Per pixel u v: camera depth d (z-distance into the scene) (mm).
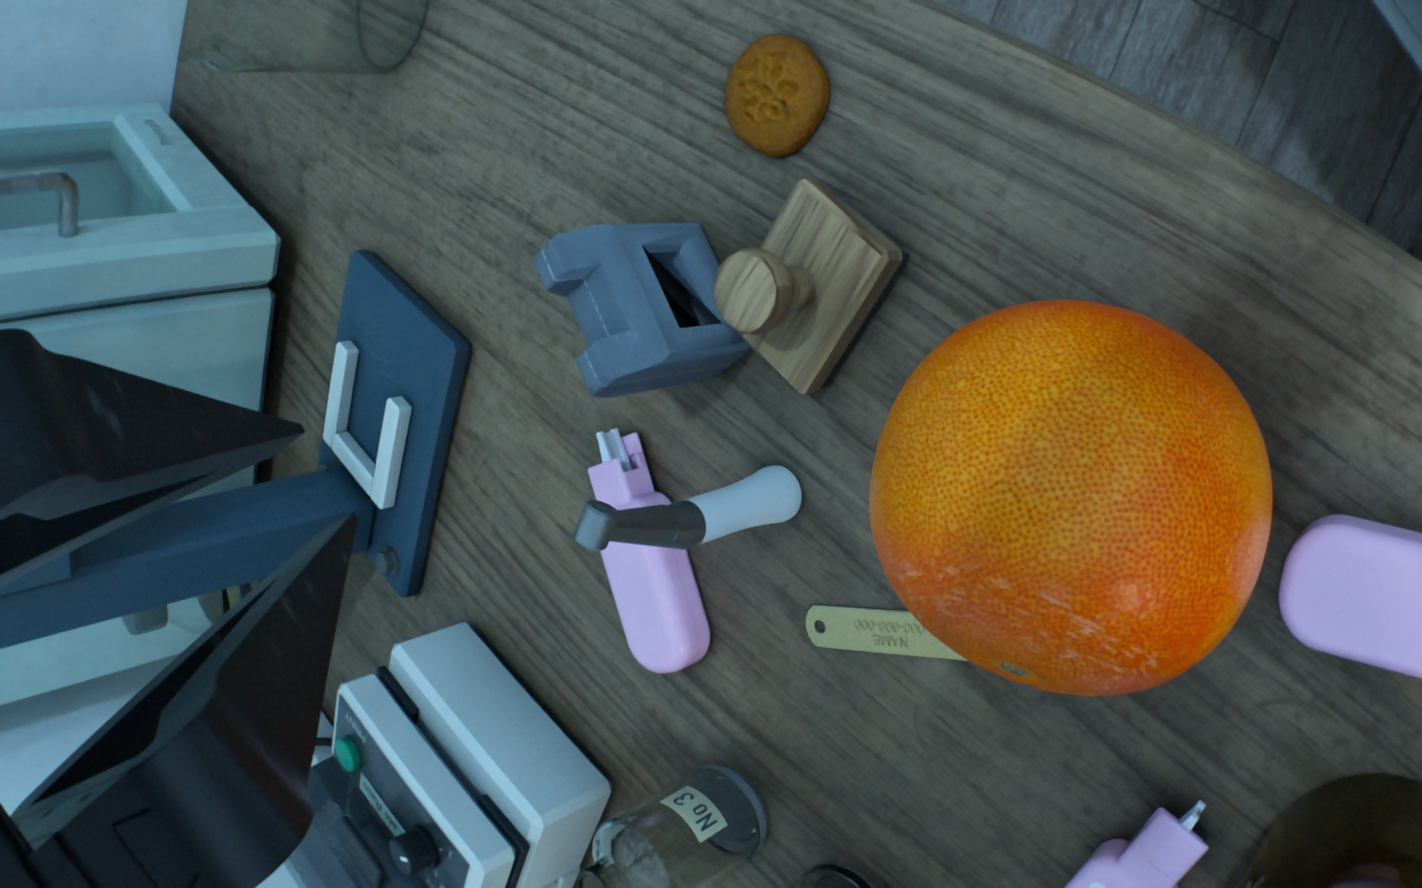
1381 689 217
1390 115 828
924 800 331
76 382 110
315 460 605
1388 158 842
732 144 339
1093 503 180
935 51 279
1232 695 250
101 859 85
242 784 99
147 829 93
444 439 483
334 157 531
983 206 280
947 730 320
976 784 315
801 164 321
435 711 449
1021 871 307
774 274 285
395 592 560
